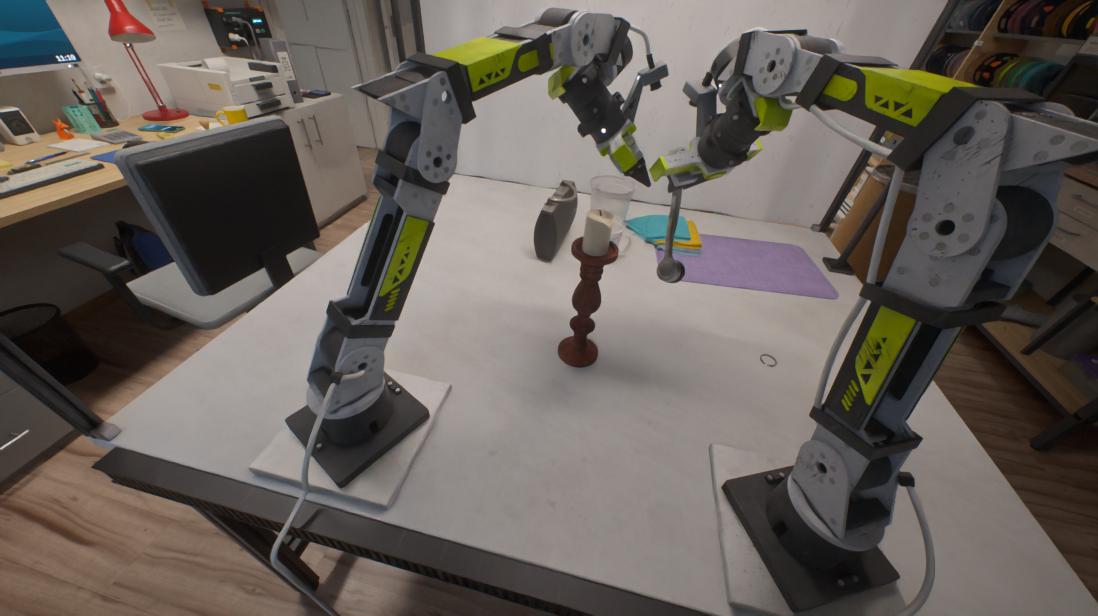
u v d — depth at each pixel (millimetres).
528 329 751
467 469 525
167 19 1852
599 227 526
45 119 1536
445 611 1025
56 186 1191
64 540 1091
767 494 497
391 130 409
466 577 431
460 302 801
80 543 1088
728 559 449
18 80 1451
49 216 1600
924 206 292
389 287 438
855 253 2318
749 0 912
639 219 1136
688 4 941
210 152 978
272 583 1047
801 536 425
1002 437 1590
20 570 1032
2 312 1396
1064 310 1638
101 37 1645
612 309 817
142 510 1164
